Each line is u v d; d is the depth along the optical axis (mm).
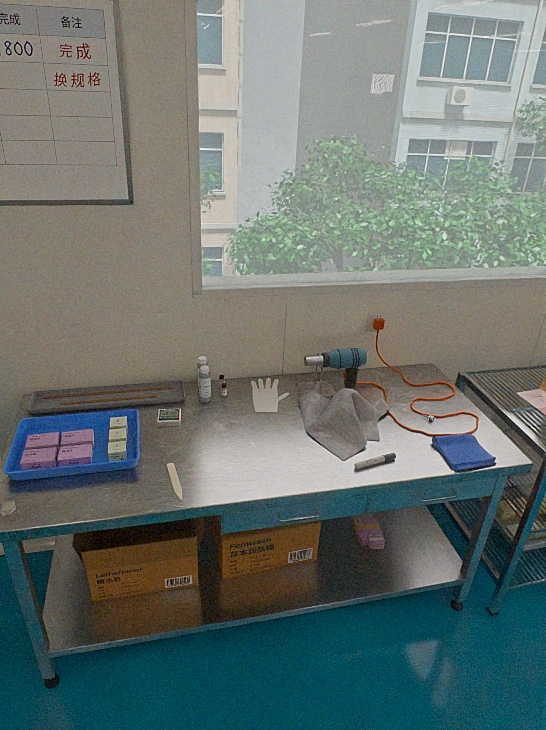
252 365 2003
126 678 1711
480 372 2099
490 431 1761
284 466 1555
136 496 1416
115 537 1978
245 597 1802
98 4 1361
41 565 2089
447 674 1771
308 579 1879
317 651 1826
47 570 2069
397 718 1639
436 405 1891
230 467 1540
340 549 2007
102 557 1643
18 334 1739
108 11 1373
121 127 1512
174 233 1698
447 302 2068
